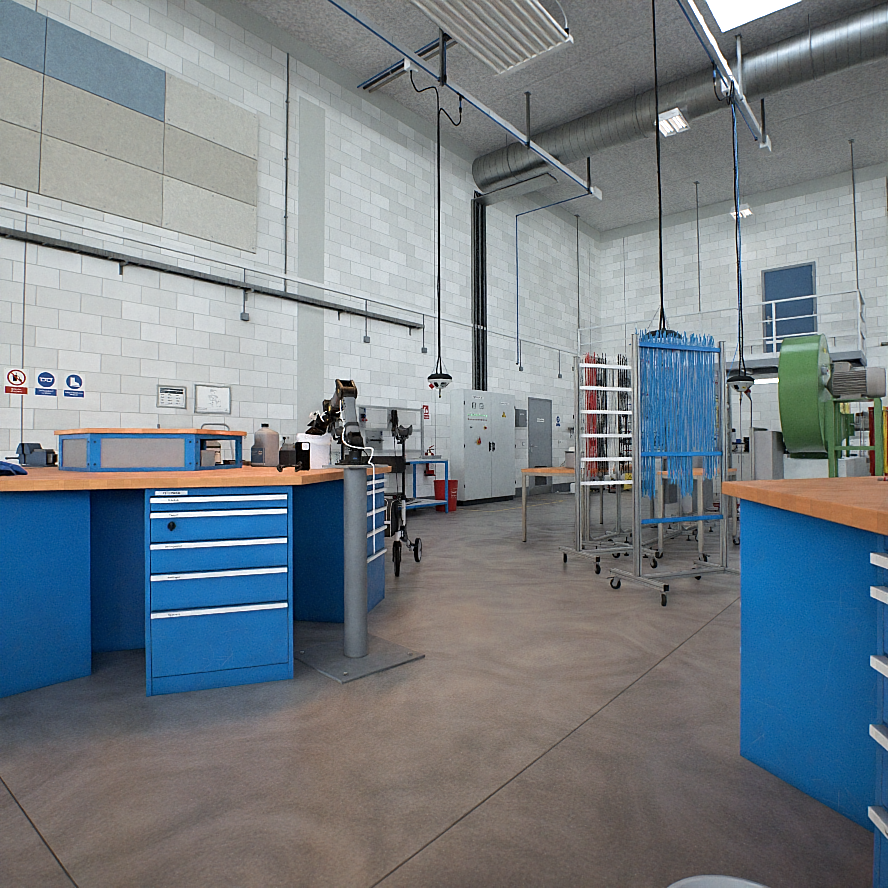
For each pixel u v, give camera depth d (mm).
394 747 1908
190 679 2351
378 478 3865
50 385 5599
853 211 11608
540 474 6048
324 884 1287
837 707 1523
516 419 11917
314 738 1967
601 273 15185
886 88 8889
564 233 13719
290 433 7753
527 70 8627
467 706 2217
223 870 1327
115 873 1307
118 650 2819
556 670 2576
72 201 5731
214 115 6921
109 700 2251
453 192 10511
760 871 1306
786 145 10719
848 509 1064
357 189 8730
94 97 5885
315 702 2254
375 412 8948
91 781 1685
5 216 5318
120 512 2836
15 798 1590
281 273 7632
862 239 11510
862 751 1456
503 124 8707
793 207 12317
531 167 10309
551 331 13152
